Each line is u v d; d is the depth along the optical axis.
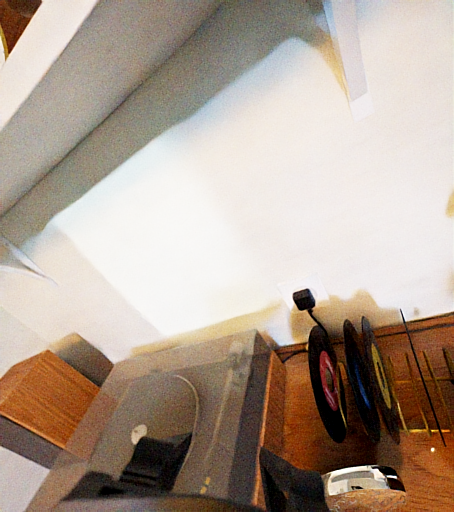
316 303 0.564
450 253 0.449
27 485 0.788
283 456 0.476
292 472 0.161
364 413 0.350
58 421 0.664
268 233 0.496
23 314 0.855
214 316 0.669
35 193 0.551
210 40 0.345
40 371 0.669
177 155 0.443
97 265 0.644
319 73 0.342
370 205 0.428
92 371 1.005
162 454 0.161
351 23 0.276
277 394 0.522
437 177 0.386
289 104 0.368
